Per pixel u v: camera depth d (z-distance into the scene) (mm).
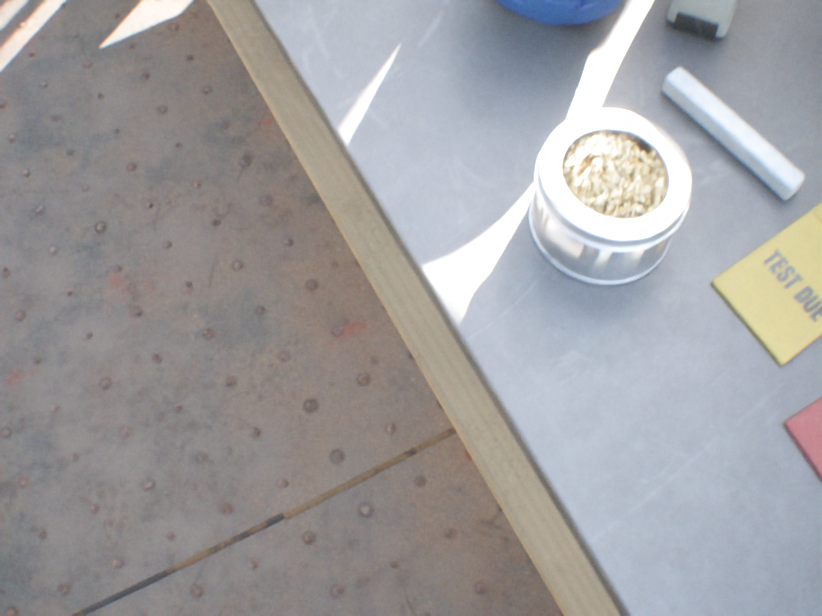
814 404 405
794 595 372
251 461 1247
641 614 370
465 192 452
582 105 475
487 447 987
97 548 1193
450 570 1189
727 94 480
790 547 381
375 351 1314
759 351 419
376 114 471
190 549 1196
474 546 1202
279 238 1388
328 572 1186
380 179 455
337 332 1325
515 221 446
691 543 382
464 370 1023
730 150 463
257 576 1183
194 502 1222
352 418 1274
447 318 427
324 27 496
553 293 430
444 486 1235
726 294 428
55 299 1345
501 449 986
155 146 1458
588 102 476
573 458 398
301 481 1237
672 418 405
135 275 1362
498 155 461
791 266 434
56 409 1273
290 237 1389
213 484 1233
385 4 503
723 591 373
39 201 1416
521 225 445
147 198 1417
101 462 1243
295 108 1168
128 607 1162
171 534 1202
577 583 927
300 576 1184
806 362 416
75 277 1360
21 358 1305
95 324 1328
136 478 1235
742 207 451
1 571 1176
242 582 1179
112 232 1392
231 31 1223
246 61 1201
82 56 1539
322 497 1226
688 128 470
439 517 1218
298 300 1346
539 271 435
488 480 975
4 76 1524
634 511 388
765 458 397
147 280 1358
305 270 1366
